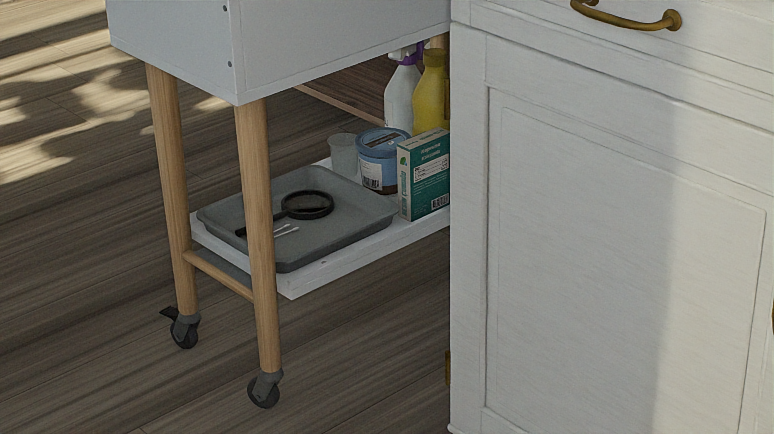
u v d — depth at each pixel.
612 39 1.277
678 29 1.202
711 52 1.186
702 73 1.201
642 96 1.262
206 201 2.468
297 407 1.905
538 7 1.336
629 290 1.370
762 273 1.236
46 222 2.411
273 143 2.682
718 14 1.166
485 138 1.455
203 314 2.127
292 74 1.642
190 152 2.654
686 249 1.290
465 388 1.644
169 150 1.851
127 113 2.830
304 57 1.645
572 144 1.359
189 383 1.963
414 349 2.026
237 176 2.556
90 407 1.916
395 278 2.211
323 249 1.858
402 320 2.098
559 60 1.332
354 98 2.685
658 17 1.218
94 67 3.064
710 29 1.178
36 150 2.679
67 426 1.878
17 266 2.275
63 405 1.922
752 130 1.180
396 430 1.853
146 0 1.676
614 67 1.276
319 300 2.156
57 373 1.993
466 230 1.535
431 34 1.786
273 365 1.849
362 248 1.866
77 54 3.138
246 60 1.584
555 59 1.335
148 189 2.517
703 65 1.205
